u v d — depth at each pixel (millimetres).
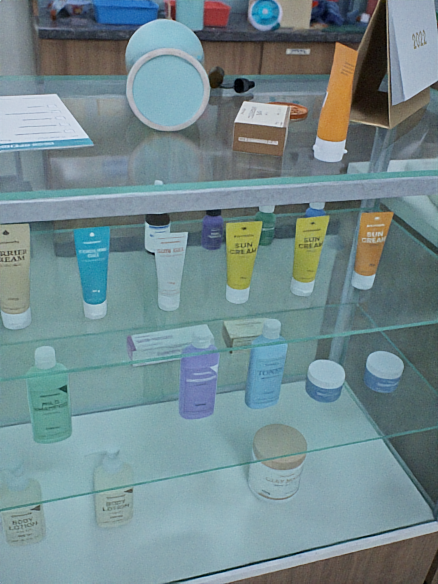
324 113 677
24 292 770
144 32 781
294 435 1137
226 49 2162
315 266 883
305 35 2197
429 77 876
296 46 2229
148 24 796
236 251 837
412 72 817
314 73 2304
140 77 714
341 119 669
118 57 2071
